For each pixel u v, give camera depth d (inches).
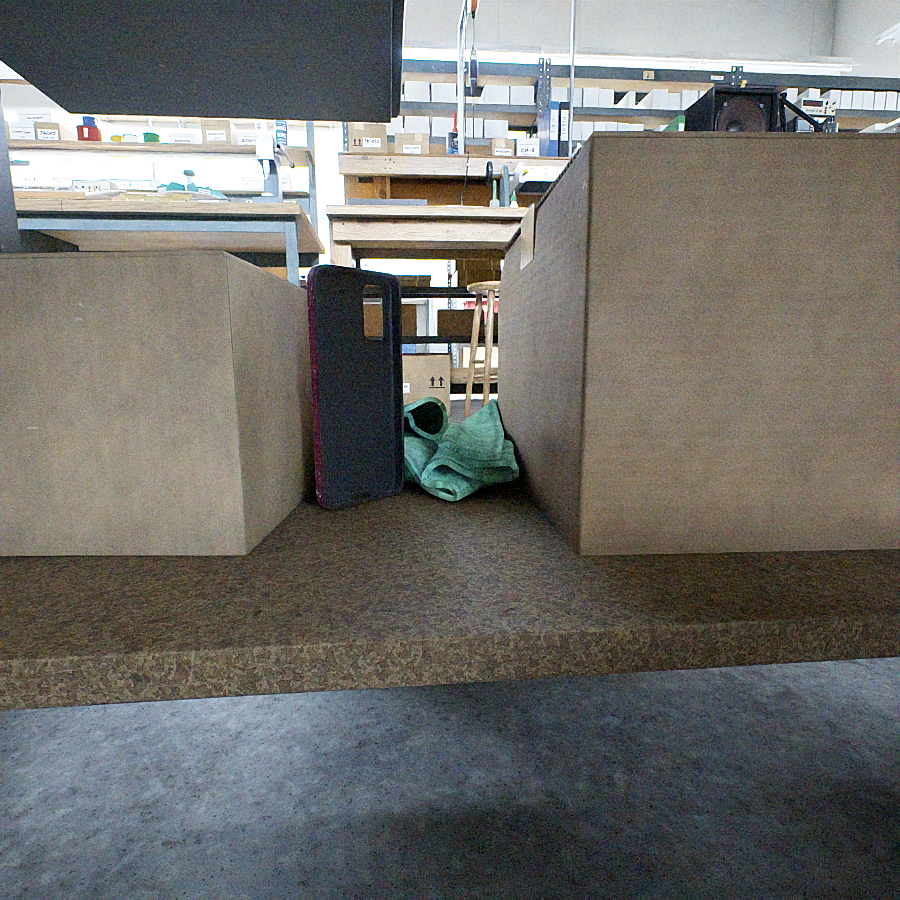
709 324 10.53
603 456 10.87
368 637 7.97
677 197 10.13
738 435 10.90
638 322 10.47
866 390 10.85
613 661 8.25
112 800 14.75
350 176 127.04
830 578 9.94
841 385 10.82
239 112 27.54
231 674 7.74
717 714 18.08
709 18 204.29
